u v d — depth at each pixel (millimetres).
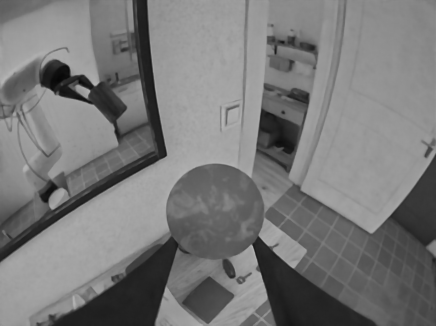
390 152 909
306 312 53
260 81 495
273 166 2008
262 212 124
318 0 951
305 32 1271
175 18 247
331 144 1273
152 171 419
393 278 908
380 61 669
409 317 572
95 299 52
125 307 53
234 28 342
